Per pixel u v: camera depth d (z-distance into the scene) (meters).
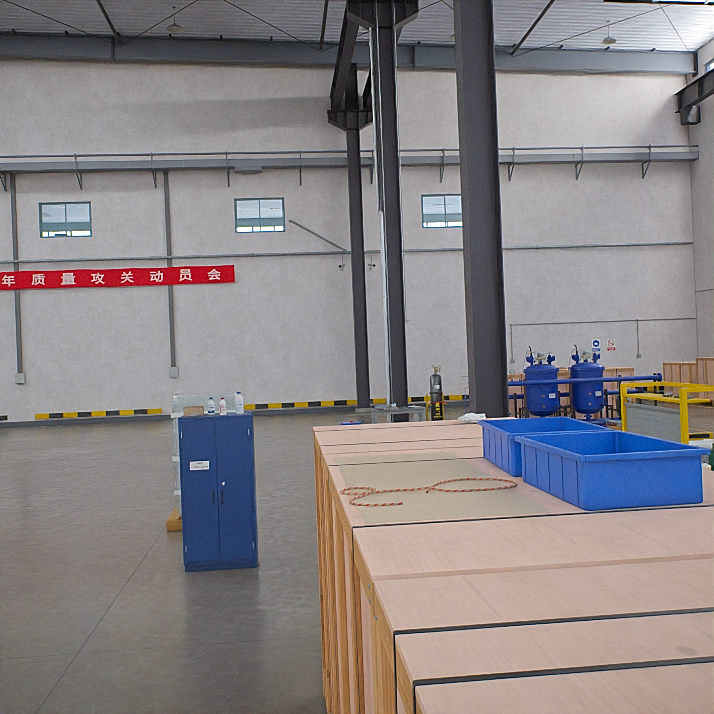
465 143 8.873
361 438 3.513
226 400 8.468
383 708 1.260
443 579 1.312
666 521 1.668
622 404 6.713
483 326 9.035
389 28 16.373
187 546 6.649
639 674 0.907
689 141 25.268
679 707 0.821
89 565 7.013
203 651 4.844
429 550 1.505
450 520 1.754
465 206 8.990
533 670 0.925
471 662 0.961
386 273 16.347
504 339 8.907
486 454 2.669
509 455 2.329
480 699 0.859
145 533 8.224
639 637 1.020
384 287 16.025
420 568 1.383
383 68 16.368
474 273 9.029
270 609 5.596
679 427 5.808
